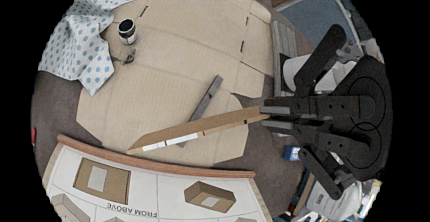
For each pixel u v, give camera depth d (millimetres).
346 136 59
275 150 391
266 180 390
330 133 69
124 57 219
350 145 54
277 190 422
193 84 279
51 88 146
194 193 240
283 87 331
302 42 432
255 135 354
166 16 240
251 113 144
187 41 265
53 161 119
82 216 97
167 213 184
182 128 150
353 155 51
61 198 89
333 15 850
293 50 356
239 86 320
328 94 75
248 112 152
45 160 137
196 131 125
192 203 220
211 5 275
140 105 242
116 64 214
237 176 315
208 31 280
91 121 202
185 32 261
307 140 91
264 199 400
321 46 62
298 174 470
